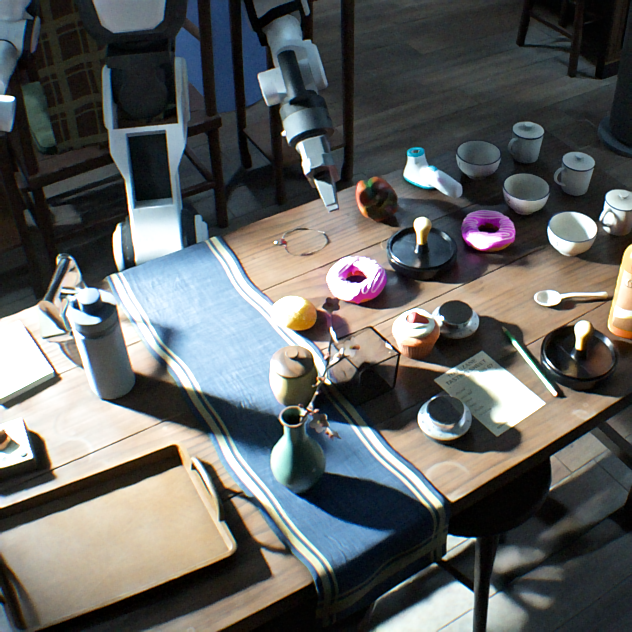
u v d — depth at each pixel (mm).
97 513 1132
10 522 1089
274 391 1327
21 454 1162
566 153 1990
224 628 1030
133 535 1114
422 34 4036
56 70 2125
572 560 1971
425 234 1612
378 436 1316
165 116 2536
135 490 1174
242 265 1593
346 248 1661
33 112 2449
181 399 1328
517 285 1623
